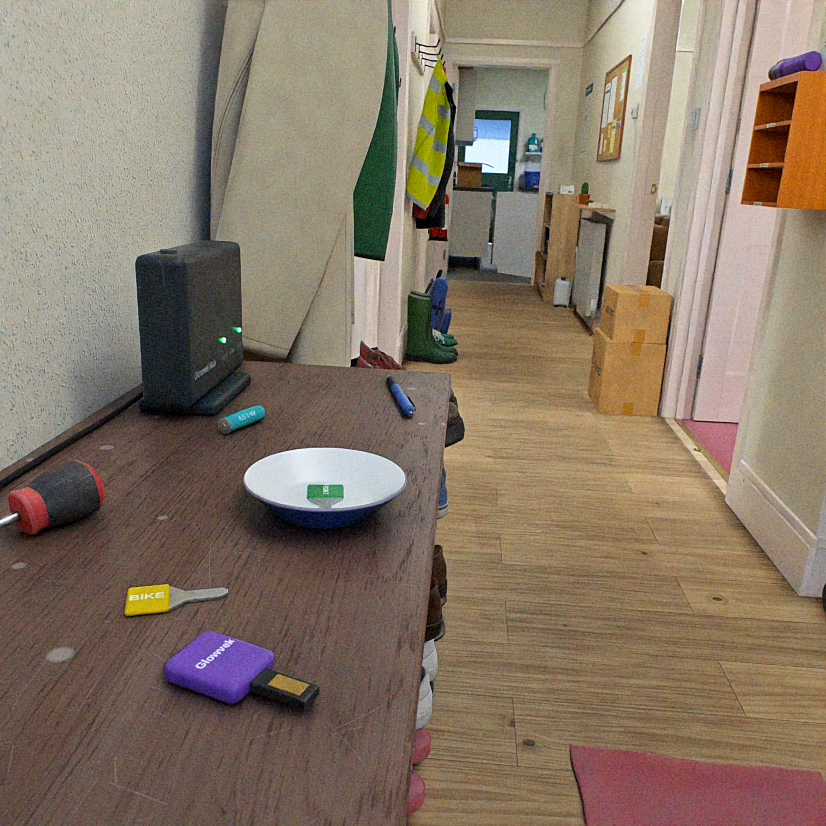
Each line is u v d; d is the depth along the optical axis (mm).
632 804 1313
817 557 1994
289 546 465
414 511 521
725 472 2883
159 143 853
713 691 1628
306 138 922
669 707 1572
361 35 931
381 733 313
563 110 7252
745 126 3122
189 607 396
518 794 1331
